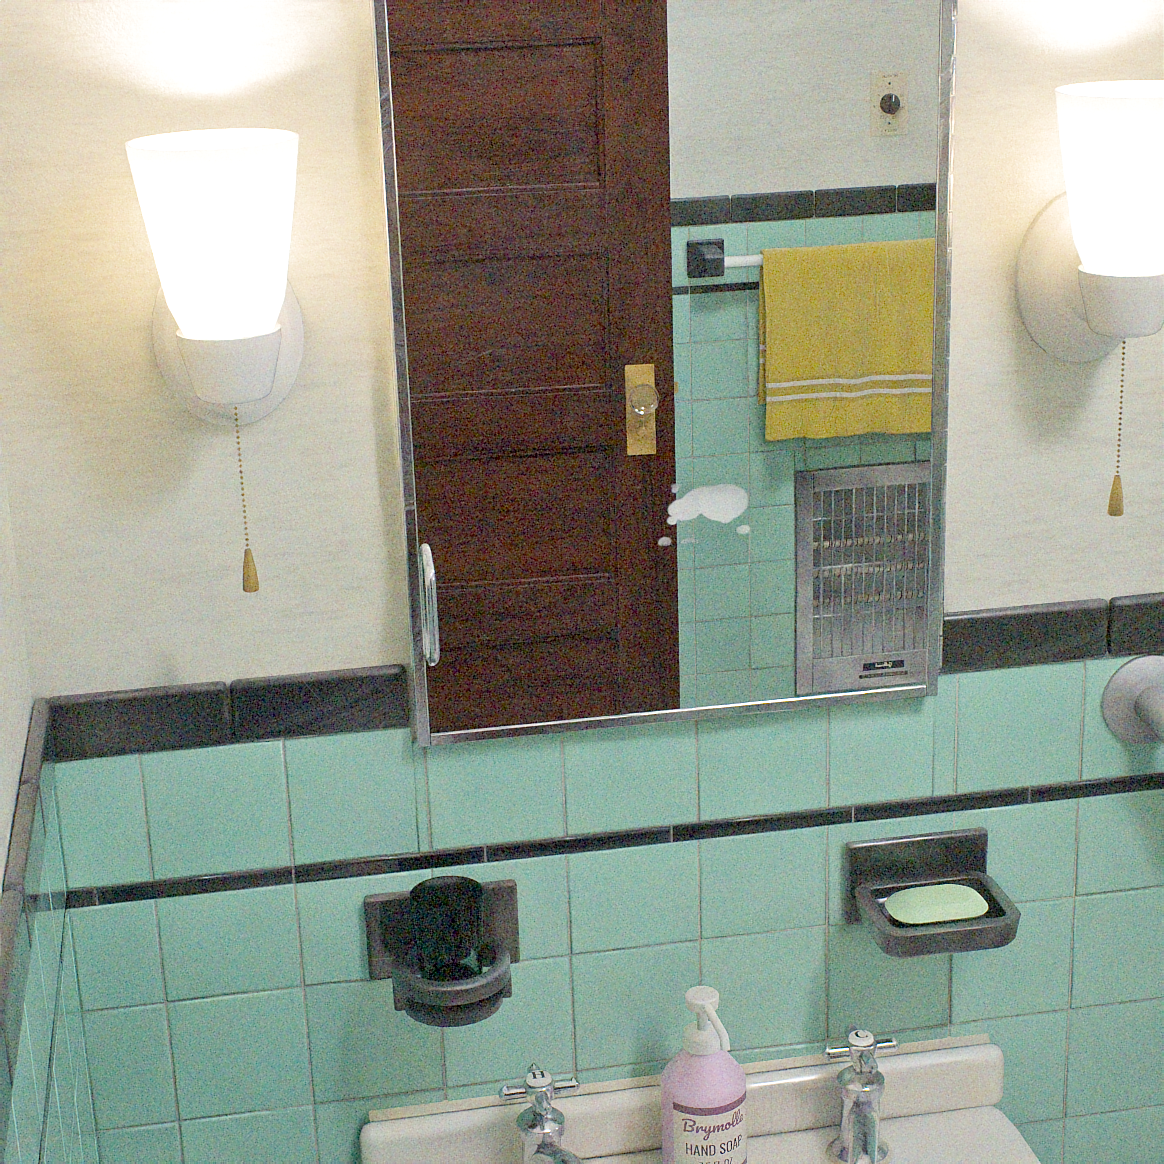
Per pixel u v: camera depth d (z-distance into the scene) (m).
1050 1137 1.908
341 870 1.704
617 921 1.763
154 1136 1.749
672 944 1.781
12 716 1.473
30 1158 1.274
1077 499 1.728
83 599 1.607
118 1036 1.715
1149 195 1.519
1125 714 1.776
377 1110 1.778
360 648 1.659
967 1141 1.811
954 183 1.627
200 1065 1.736
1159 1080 1.910
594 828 1.733
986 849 1.793
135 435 1.576
